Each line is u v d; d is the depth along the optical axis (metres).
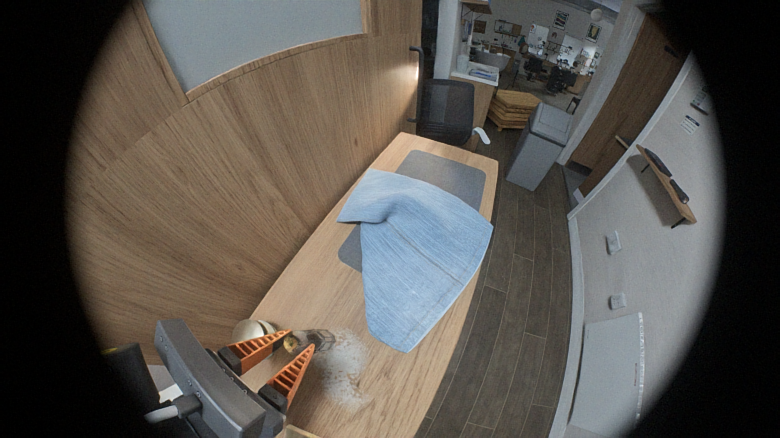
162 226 0.127
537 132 1.269
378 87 0.450
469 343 0.904
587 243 1.066
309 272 0.338
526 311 0.986
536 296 1.041
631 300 0.505
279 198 0.299
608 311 0.628
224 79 0.150
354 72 0.347
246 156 0.216
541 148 1.334
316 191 0.389
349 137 0.427
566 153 1.851
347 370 0.228
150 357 0.094
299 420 0.165
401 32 0.426
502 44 5.188
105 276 0.061
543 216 1.478
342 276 0.335
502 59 2.434
